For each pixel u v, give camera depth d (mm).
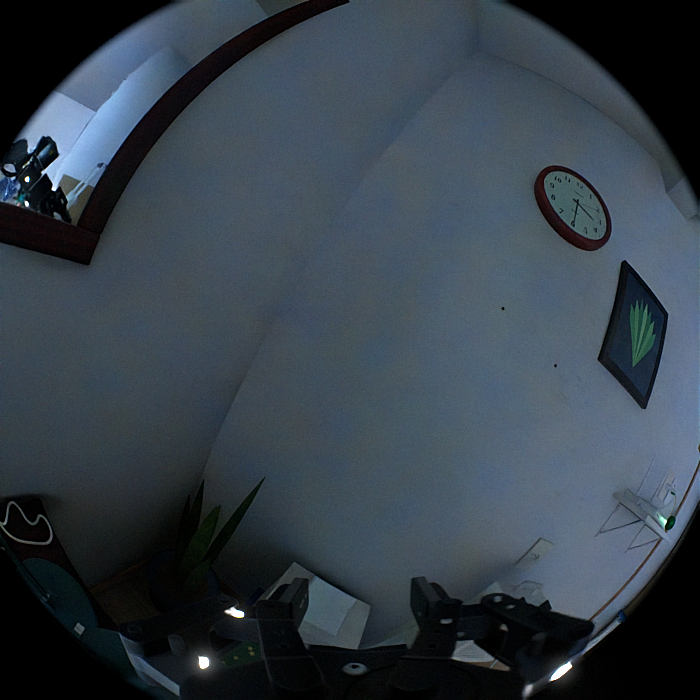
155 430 478
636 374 385
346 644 368
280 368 695
